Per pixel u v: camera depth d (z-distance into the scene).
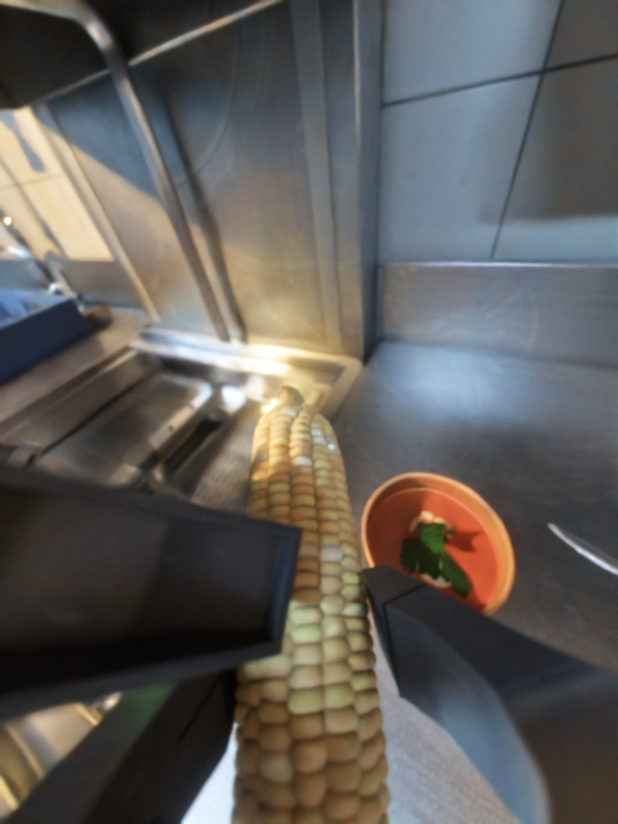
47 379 0.633
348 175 0.358
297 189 0.394
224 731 0.074
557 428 0.364
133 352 0.705
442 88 0.339
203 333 0.702
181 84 0.372
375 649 0.230
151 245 0.584
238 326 0.630
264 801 0.063
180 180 0.461
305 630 0.079
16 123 0.647
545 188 0.356
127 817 0.051
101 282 0.878
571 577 0.248
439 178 0.394
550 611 0.233
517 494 0.308
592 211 0.352
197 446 0.830
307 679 0.073
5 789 0.187
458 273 0.440
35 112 0.496
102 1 0.337
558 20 0.279
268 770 0.065
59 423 0.625
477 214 0.401
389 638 0.079
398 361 0.513
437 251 0.452
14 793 0.188
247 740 0.072
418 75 0.341
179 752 0.064
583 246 0.376
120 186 0.521
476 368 0.471
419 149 0.383
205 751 0.068
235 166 0.410
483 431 0.375
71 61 0.398
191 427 0.646
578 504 0.292
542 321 0.434
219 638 0.056
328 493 0.109
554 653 0.055
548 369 0.447
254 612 0.065
